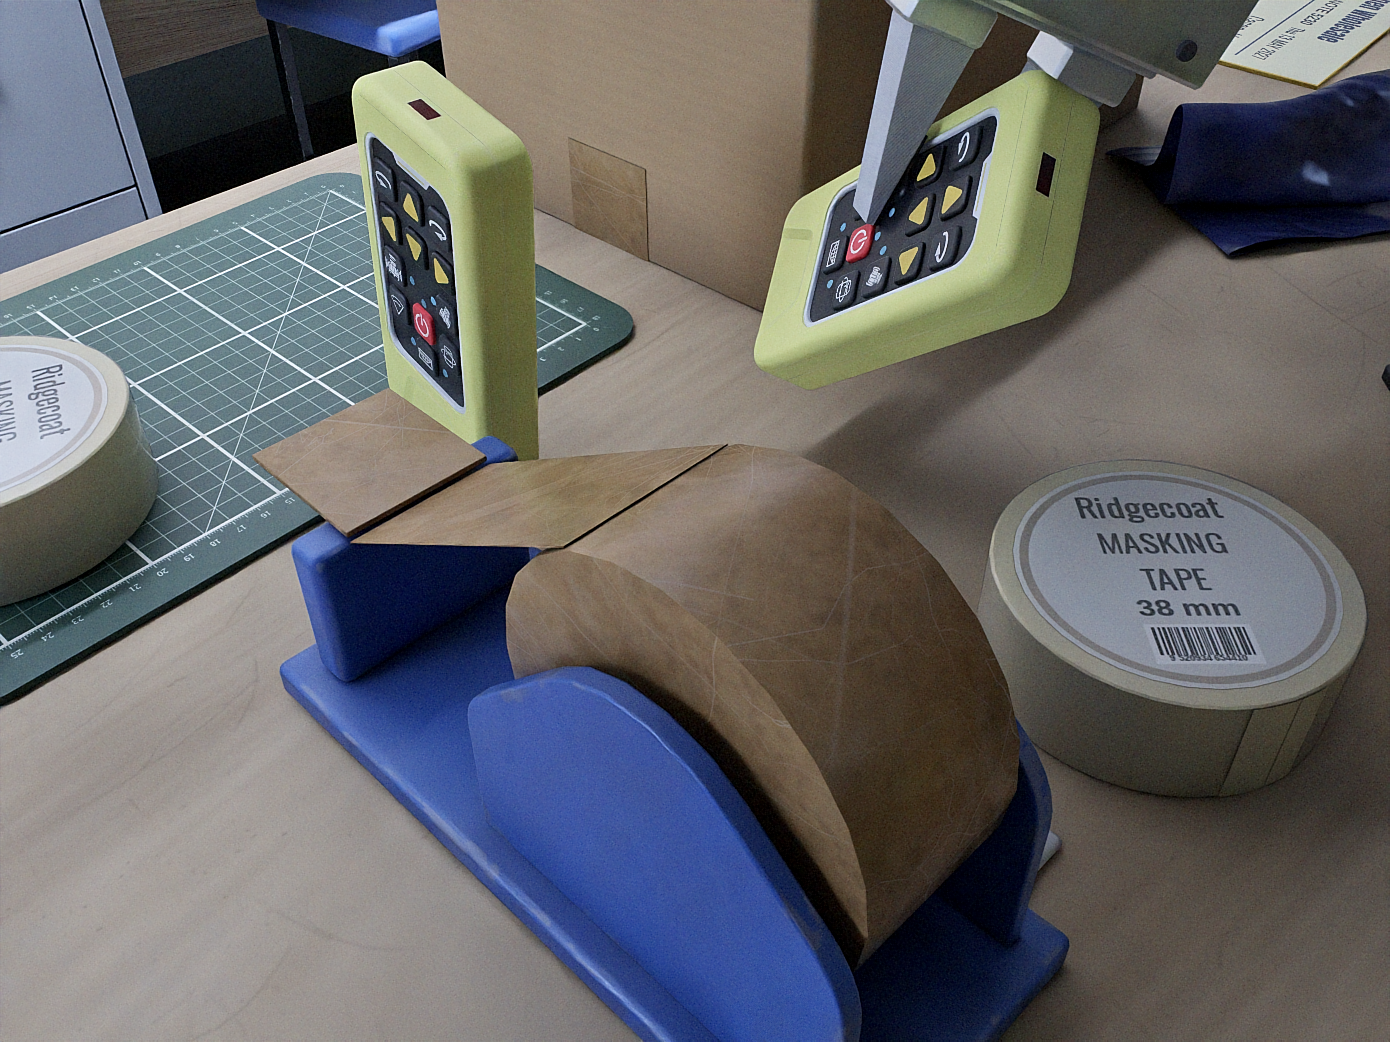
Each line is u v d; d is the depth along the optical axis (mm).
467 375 429
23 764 377
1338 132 607
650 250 588
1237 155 595
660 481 283
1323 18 810
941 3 369
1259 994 321
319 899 343
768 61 488
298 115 2081
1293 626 363
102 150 1688
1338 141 611
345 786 371
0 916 339
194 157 2426
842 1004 248
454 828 345
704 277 572
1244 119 589
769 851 246
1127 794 367
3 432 428
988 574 389
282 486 467
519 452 462
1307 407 506
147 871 350
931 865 258
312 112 2557
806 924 245
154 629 418
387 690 382
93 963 329
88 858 353
